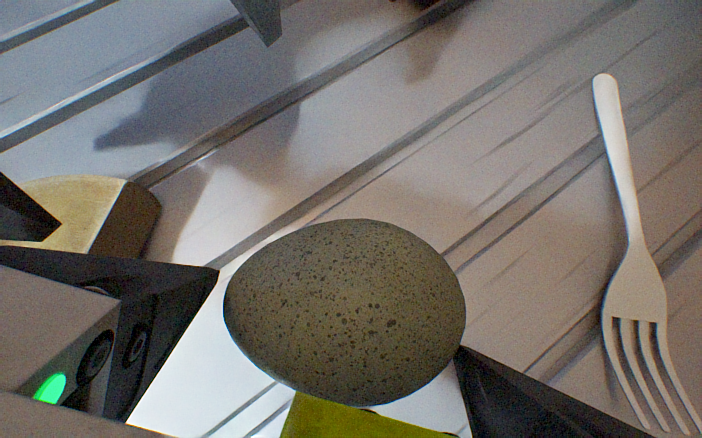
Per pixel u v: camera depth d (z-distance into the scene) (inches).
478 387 4.37
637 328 6.04
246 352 4.43
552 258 6.47
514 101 7.52
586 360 5.93
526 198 7.35
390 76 7.62
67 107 7.27
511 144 7.19
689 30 8.30
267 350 4.12
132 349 2.70
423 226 6.58
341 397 4.09
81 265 3.02
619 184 6.63
